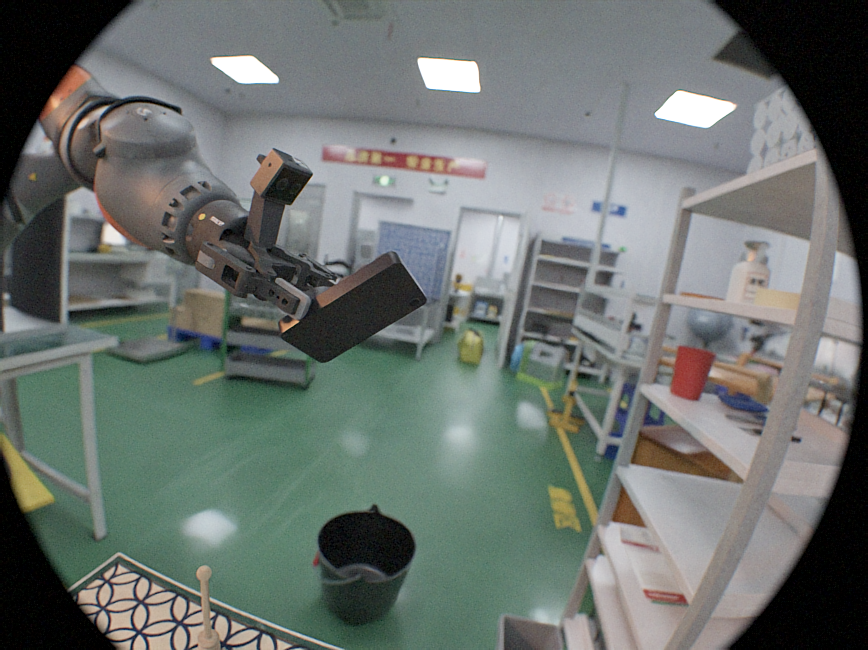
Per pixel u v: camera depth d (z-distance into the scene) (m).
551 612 1.275
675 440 1.436
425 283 5.609
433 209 5.662
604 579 0.819
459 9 2.761
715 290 5.058
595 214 5.244
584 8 2.456
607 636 0.665
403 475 2.064
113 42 3.486
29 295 1.127
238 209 0.369
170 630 0.319
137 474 1.621
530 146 5.281
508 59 3.390
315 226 6.153
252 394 2.795
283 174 0.335
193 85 4.911
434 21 2.975
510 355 5.744
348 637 1.075
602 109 4.008
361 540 1.372
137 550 1.207
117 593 0.339
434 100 4.620
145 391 2.484
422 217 5.709
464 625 1.183
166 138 0.364
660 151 4.782
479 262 9.435
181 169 0.376
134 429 1.987
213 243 0.347
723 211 0.691
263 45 3.687
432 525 1.688
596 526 0.882
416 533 1.618
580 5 2.433
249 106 5.638
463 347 4.957
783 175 0.440
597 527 0.874
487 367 4.841
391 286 0.324
